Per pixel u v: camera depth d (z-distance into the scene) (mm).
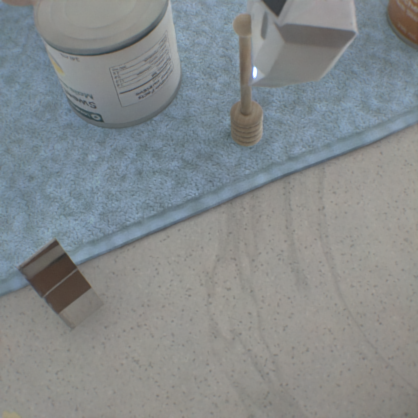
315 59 237
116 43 320
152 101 381
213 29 428
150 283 348
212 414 311
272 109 392
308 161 372
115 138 390
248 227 360
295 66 244
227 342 329
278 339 328
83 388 322
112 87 353
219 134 385
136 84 358
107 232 360
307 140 379
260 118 359
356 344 323
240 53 307
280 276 344
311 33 222
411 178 367
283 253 351
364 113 386
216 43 422
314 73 250
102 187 374
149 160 381
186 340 331
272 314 335
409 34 402
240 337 330
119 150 386
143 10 335
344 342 324
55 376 326
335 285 339
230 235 358
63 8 341
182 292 344
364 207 360
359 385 312
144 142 387
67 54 329
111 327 337
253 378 319
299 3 206
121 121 387
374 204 361
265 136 383
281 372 319
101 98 363
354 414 305
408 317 327
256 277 345
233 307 338
